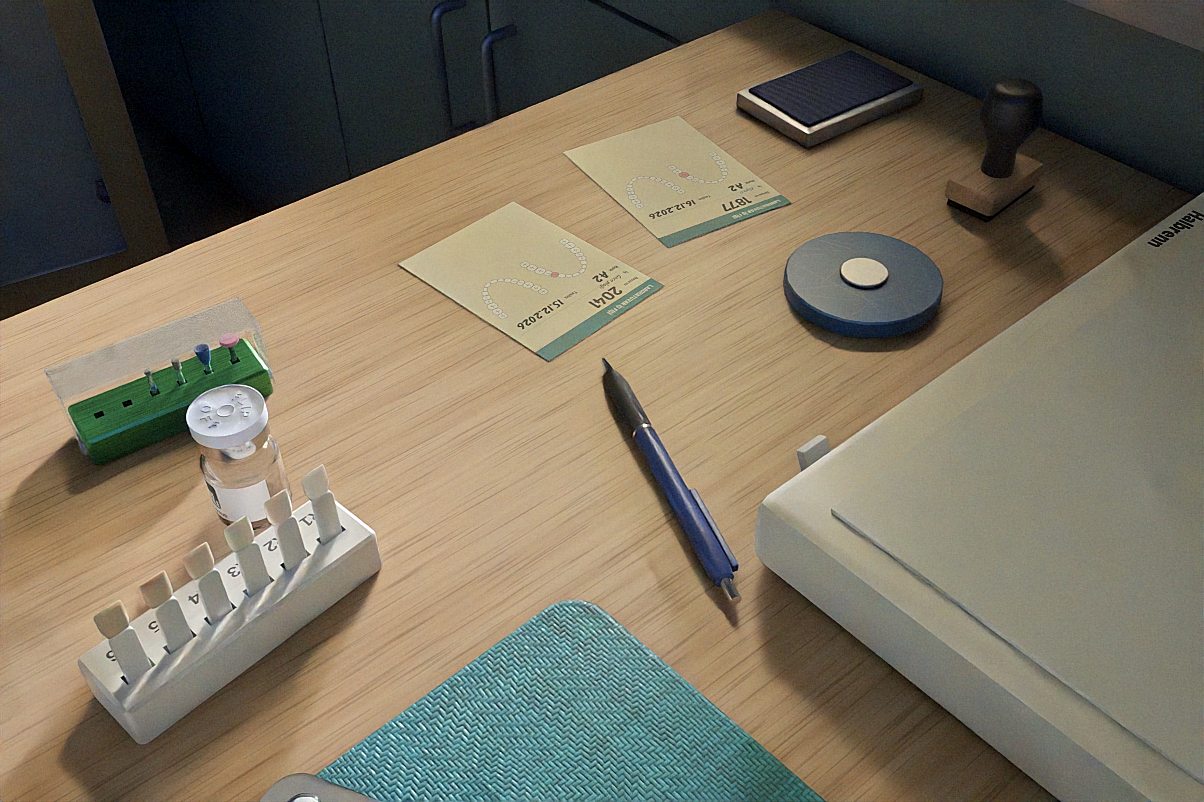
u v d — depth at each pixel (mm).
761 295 550
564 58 1027
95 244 1830
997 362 457
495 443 481
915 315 523
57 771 375
